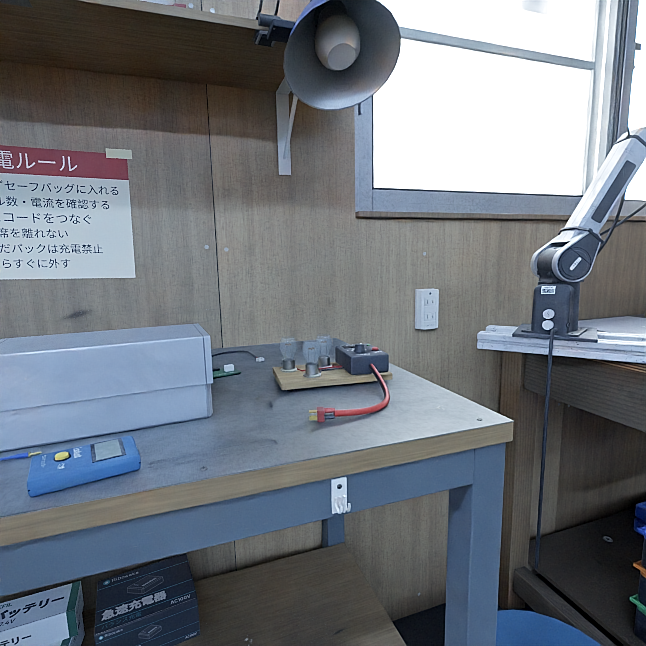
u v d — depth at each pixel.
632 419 0.738
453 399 0.482
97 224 0.706
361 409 0.435
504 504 1.041
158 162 0.724
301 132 0.799
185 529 0.324
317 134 0.809
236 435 0.396
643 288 1.178
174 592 0.689
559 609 0.923
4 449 0.371
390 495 0.384
